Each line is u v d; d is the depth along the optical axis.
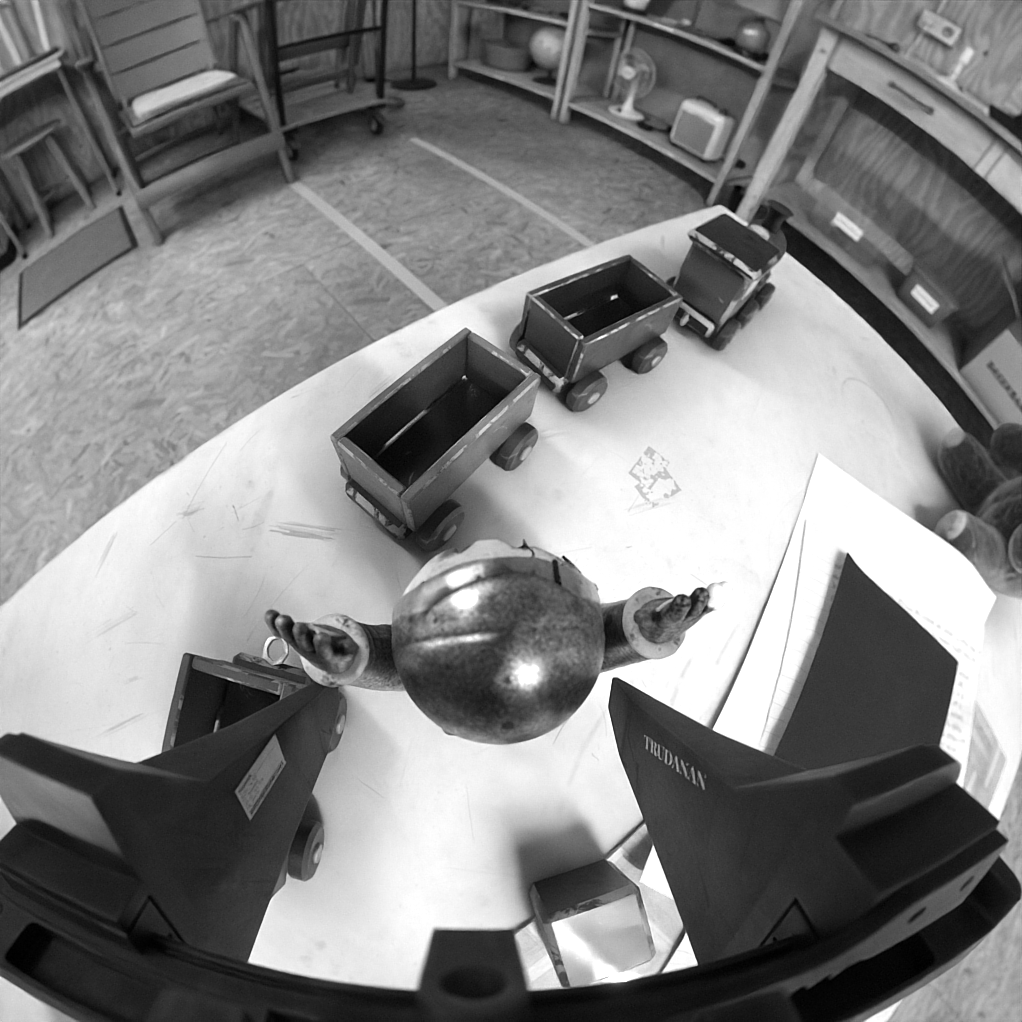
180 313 1.006
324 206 1.235
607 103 1.646
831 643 0.216
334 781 0.177
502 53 1.678
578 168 1.476
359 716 0.191
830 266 1.441
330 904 0.152
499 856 0.170
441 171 1.373
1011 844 0.567
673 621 0.091
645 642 0.101
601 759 0.192
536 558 0.085
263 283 1.064
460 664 0.076
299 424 0.249
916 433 0.307
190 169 1.035
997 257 0.874
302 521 0.226
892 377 0.334
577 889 0.144
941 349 1.012
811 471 0.272
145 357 0.938
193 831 0.052
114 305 1.014
